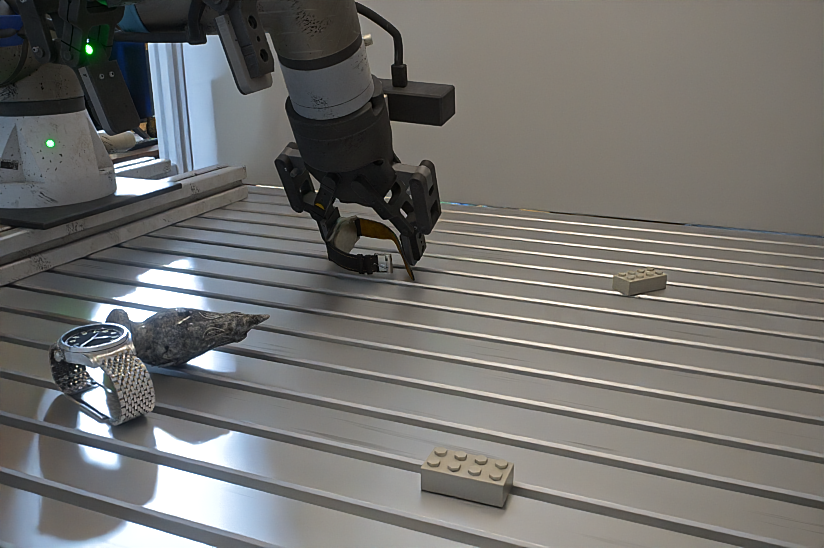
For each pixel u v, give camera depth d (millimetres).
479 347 521
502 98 864
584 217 857
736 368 489
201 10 496
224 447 400
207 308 591
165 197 810
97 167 737
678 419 428
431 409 439
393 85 642
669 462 386
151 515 349
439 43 873
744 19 751
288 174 653
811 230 784
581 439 408
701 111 790
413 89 634
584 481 371
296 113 575
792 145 767
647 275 625
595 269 681
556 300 607
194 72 1008
